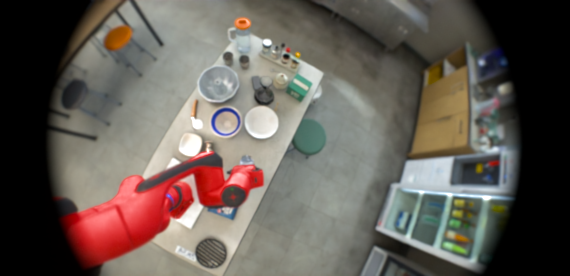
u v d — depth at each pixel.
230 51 1.062
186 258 0.804
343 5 1.993
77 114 1.386
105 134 1.439
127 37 1.205
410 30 1.820
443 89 1.855
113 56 1.489
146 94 1.601
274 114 0.969
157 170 0.856
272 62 1.106
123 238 0.237
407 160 2.109
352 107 2.059
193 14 1.867
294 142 1.343
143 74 1.625
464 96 1.496
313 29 2.170
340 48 2.199
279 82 0.997
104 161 1.396
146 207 0.293
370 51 2.316
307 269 1.624
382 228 1.682
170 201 0.625
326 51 2.138
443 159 1.512
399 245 1.878
